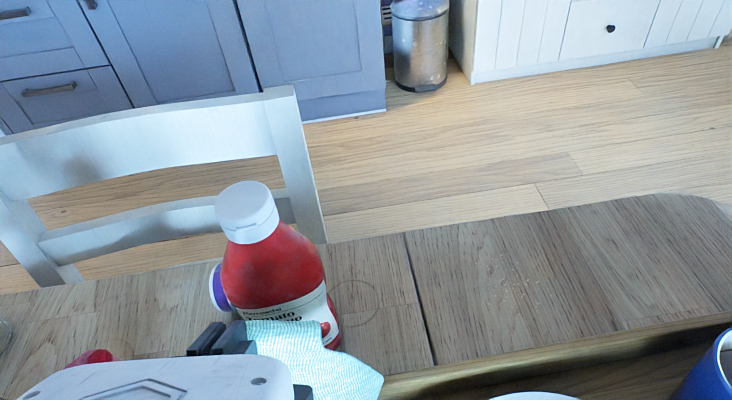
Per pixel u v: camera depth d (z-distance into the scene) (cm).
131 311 51.0
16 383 46.2
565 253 51.0
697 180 157.8
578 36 199.5
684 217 53.0
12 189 53.9
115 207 177.7
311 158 186.8
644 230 52.2
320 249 54.7
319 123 203.3
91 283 54.4
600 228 53.0
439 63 204.6
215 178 184.0
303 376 30.8
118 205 178.4
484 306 47.3
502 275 49.7
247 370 16.9
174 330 48.8
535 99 200.2
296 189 58.3
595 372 40.6
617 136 178.0
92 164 54.4
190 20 161.4
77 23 156.7
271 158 189.4
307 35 170.6
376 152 185.4
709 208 53.6
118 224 59.3
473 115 196.4
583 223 53.7
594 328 44.5
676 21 200.2
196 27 163.4
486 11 186.7
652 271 48.4
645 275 48.1
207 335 23.7
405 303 48.4
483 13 187.2
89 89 173.9
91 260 159.5
